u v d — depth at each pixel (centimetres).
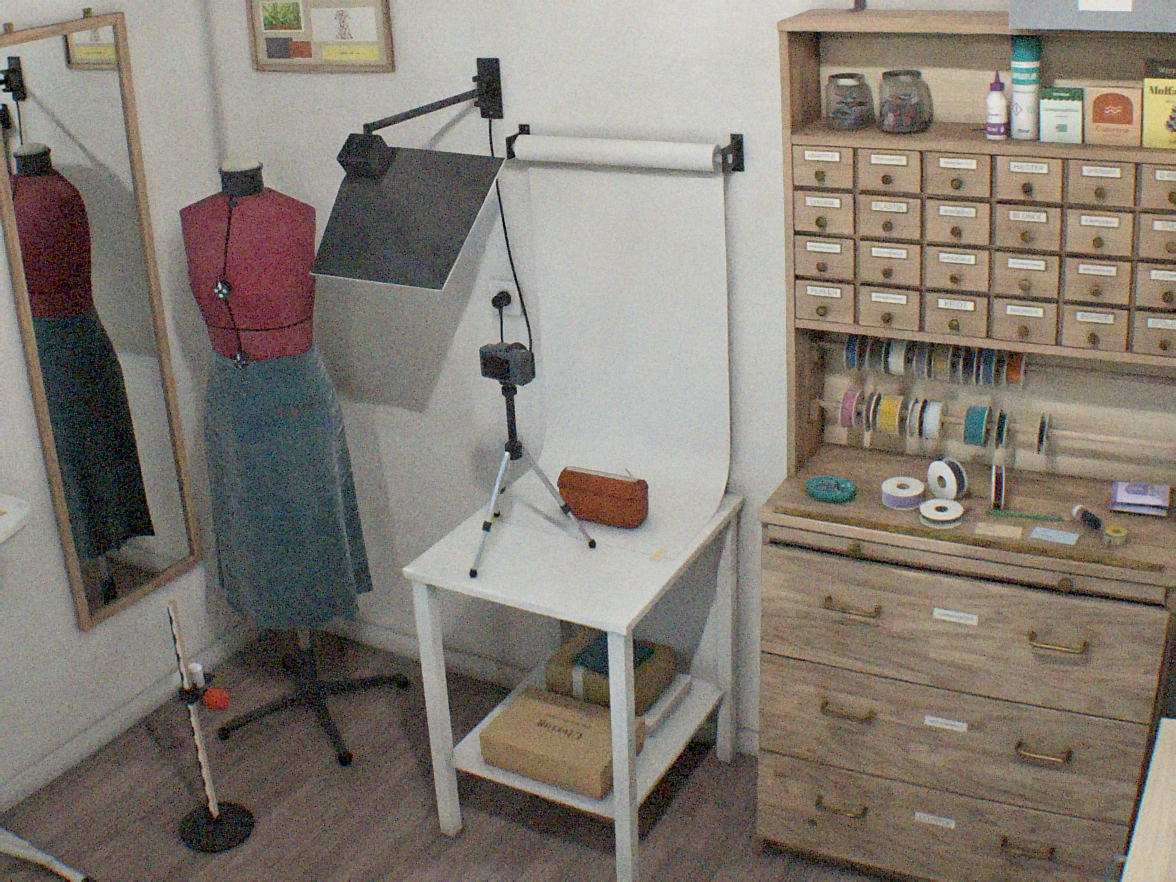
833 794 249.7
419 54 308.8
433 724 275.5
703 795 287.9
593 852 272.4
